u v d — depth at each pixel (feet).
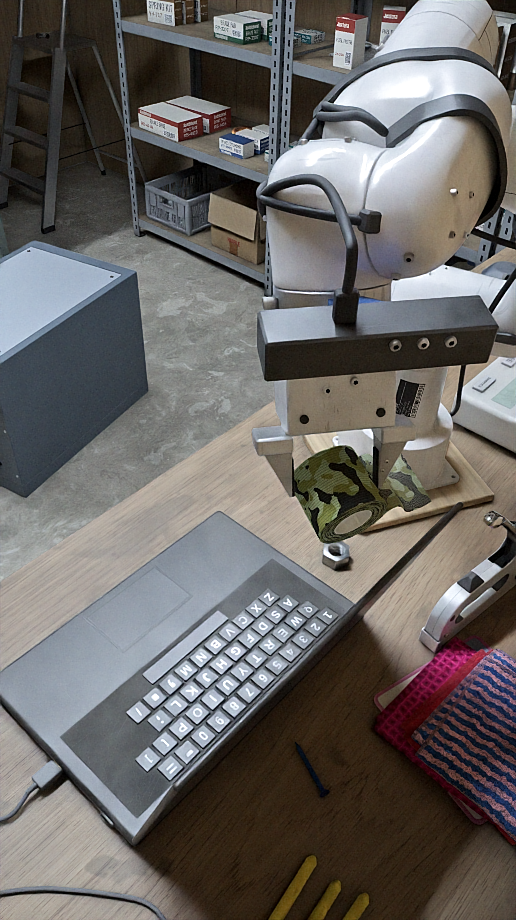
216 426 8.164
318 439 3.287
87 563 2.772
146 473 7.565
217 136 10.287
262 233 10.046
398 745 2.220
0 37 11.706
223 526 2.860
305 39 8.761
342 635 2.286
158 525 2.927
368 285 1.458
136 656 2.414
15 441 6.816
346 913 1.904
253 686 2.337
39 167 13.372
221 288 10.501
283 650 2.440
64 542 2.847
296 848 2.024
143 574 2.671
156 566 2.702
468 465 3.181
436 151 1.320
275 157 8.988
